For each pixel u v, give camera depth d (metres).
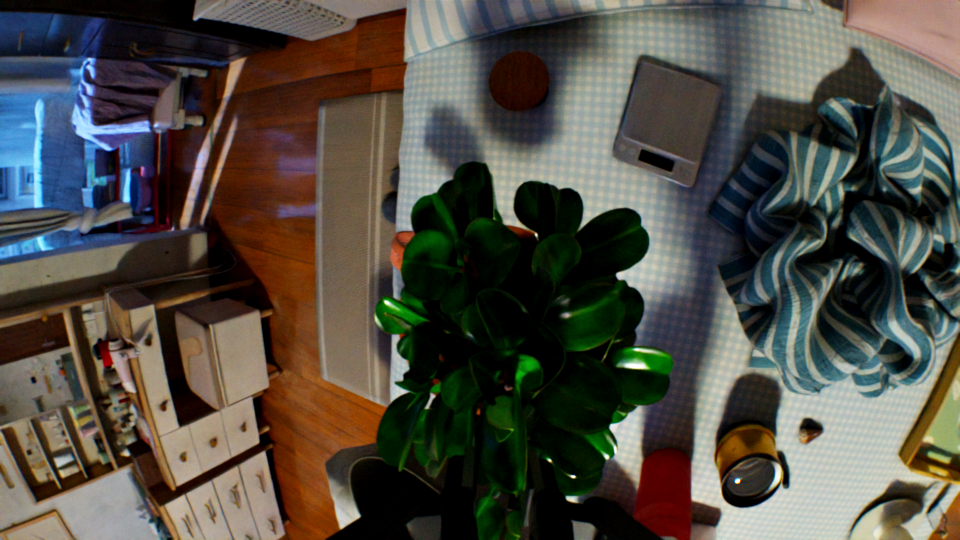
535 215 0.196
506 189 0.639
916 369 0.228
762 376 0.466
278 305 1.846
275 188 1.730
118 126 1.498
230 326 1.600
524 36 0.578
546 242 0.183
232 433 1.799
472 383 0.193
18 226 1.084
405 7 1.150
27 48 0.829
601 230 0.202
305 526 2.205
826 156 0.332
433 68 0.671
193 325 1.502
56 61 1.131
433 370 0.228
